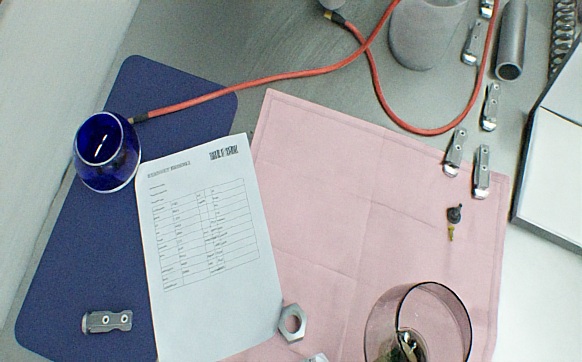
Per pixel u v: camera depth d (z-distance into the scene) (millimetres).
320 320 569
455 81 678
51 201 618
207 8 712
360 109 662
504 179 631
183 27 700
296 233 602
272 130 648
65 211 603
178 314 566
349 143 644
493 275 590
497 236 606
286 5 716
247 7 714
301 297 577
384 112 661
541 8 721
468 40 688
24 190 561
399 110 662
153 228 597
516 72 672
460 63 688
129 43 690
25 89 525
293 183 624
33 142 558
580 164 618
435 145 646
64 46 576
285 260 591
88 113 657
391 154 639
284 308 556
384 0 721
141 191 613
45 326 559
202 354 554
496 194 624
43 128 571
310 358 546
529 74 684
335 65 669
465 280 588
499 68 678
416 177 629
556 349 564
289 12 712
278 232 602
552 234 592
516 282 589
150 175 620
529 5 722
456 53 693
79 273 579
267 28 702
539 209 599
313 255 593
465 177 631
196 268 585
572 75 592
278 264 590
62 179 631
